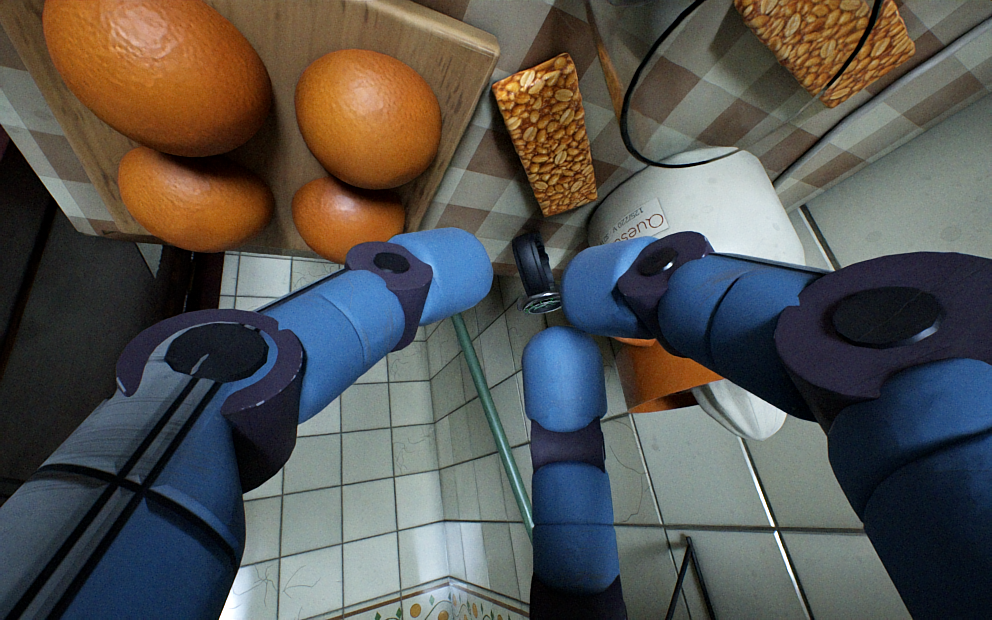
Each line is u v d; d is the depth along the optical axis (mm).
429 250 80
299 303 57
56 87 164
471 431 1064
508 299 910
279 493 1072
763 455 414
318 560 1050
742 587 427
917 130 310
